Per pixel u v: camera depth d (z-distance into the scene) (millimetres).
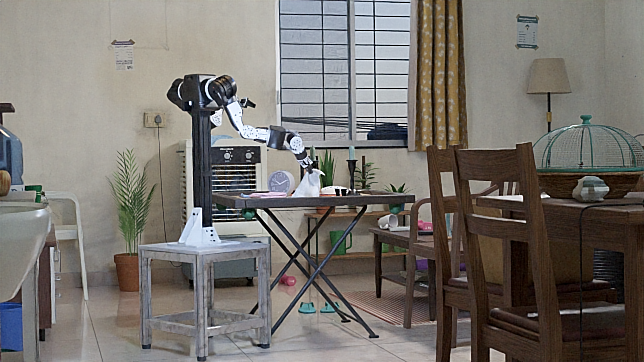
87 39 6664
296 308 5643
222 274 6450
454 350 4397
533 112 7559
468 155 2430
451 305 3179
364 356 4299
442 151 3285
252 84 6973
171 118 6828
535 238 2196
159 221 6824
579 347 2232
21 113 6563
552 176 2557
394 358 4248
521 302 2715
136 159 6772
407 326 4937
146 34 6767
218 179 6810
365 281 6757
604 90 7716
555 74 7251
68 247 6667
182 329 4325
